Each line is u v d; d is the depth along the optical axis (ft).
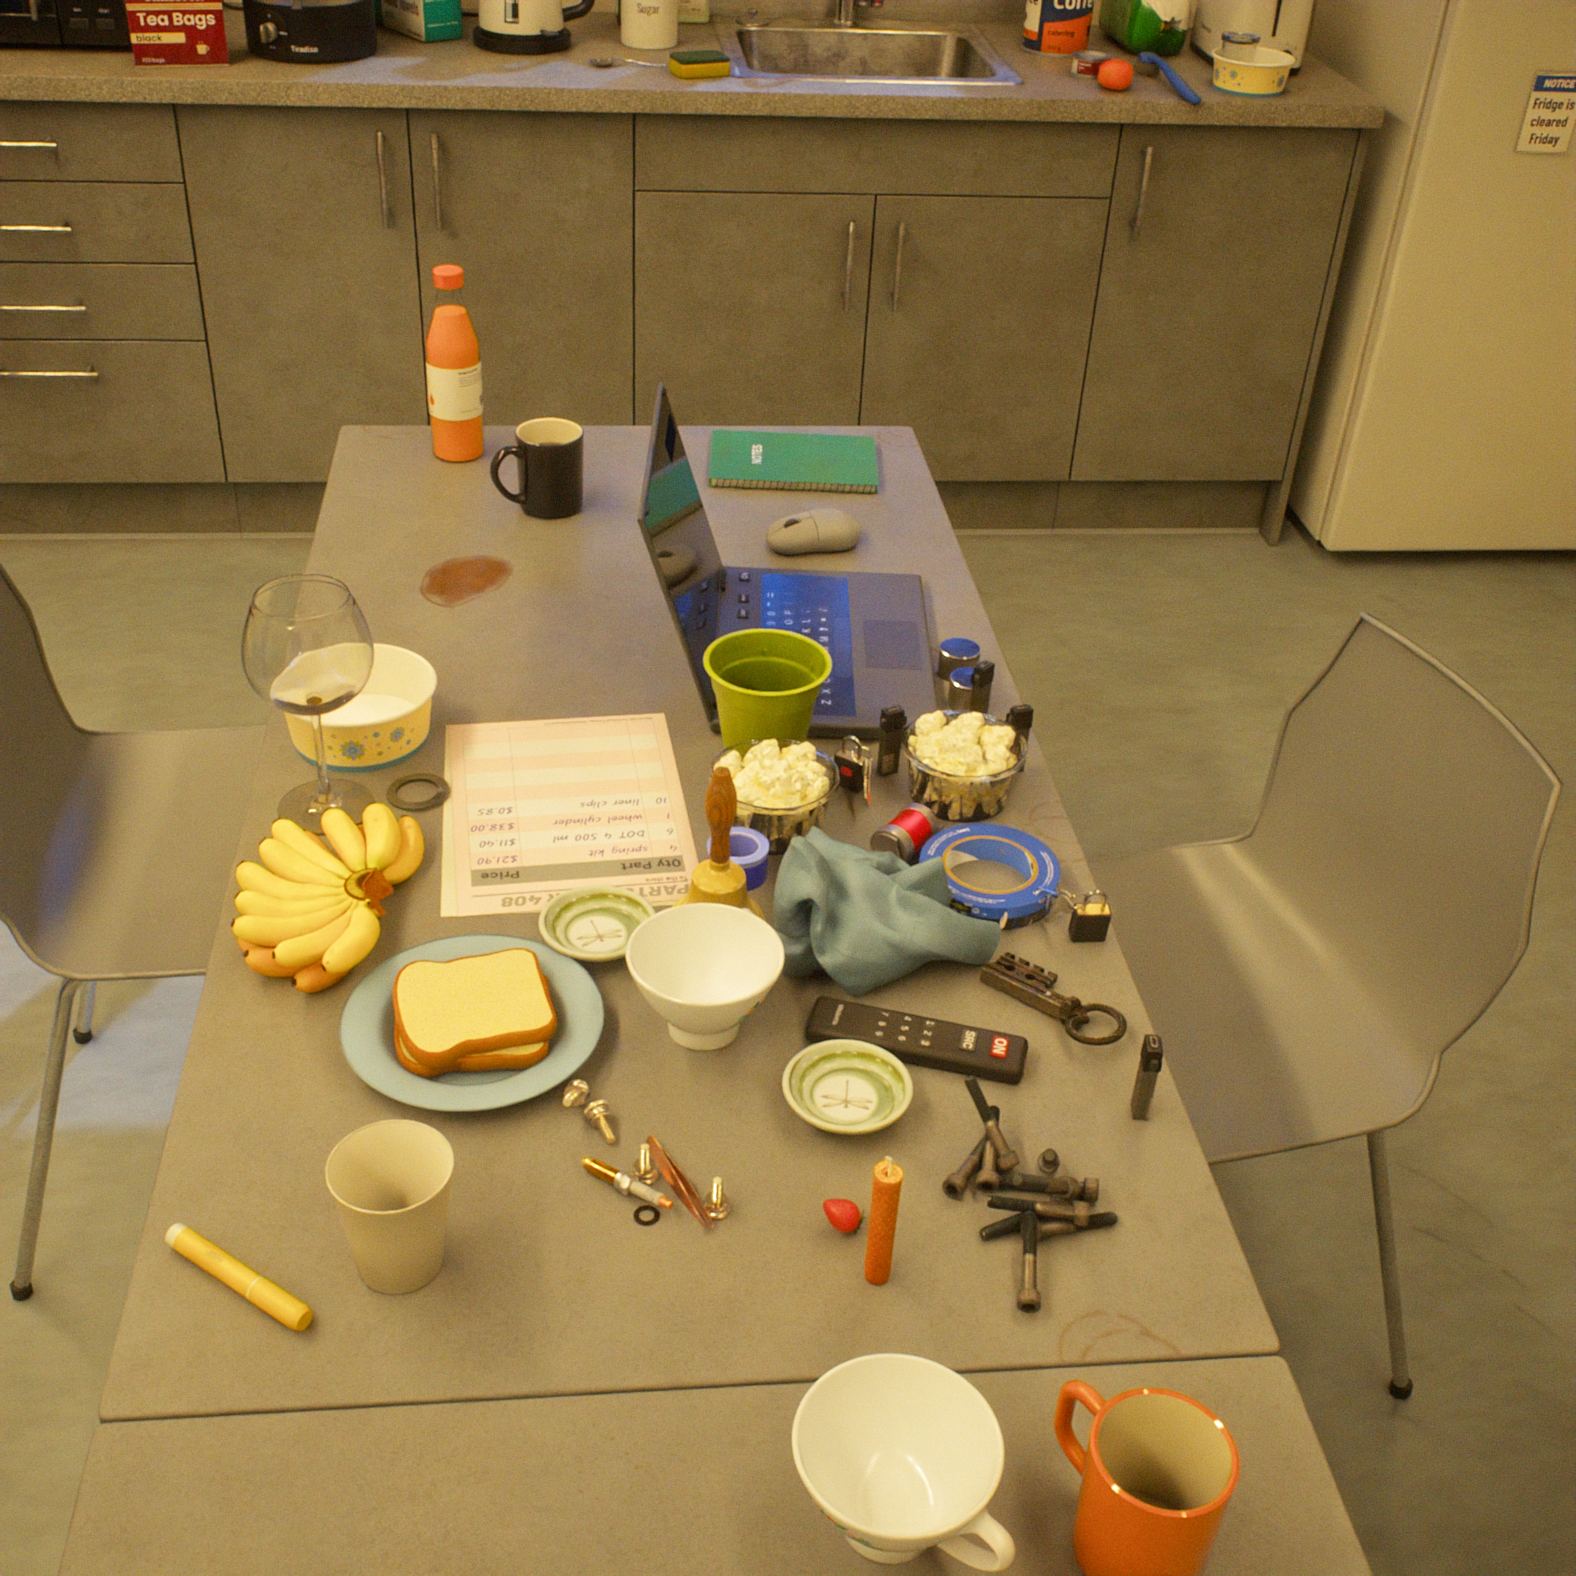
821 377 11.376
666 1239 3.996
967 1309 3.873
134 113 10.065
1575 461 11.876
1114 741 10.249
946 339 11.317
